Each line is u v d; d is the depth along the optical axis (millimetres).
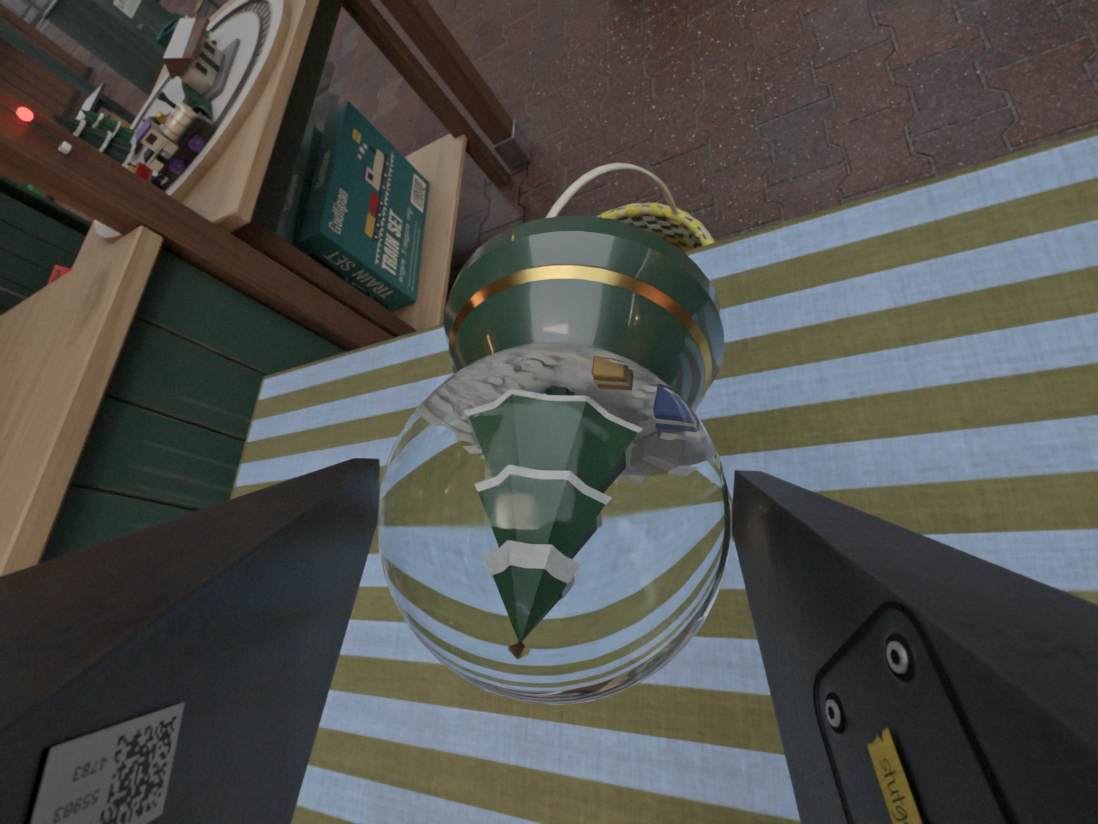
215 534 65
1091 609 53
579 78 1759
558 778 312
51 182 651
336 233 1217
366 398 525
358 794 375
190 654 51
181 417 733
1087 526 237
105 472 648
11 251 1943
